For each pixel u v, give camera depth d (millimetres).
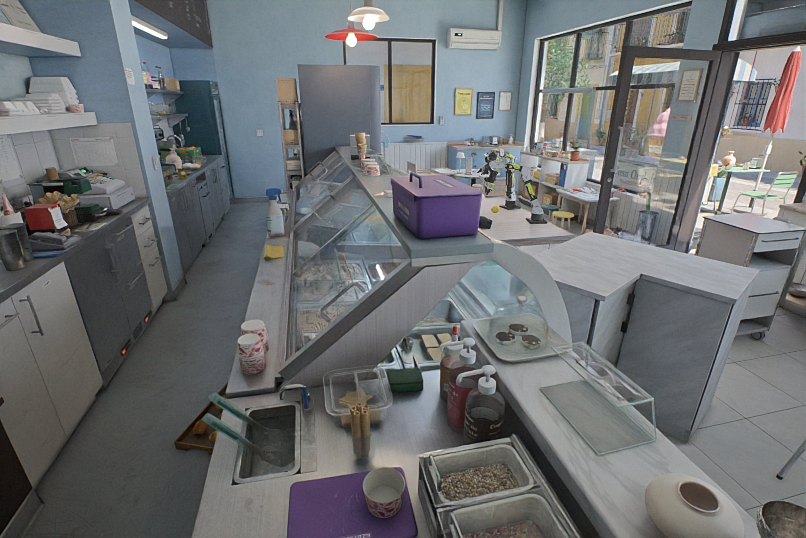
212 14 6132
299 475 868
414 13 6732
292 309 1500
